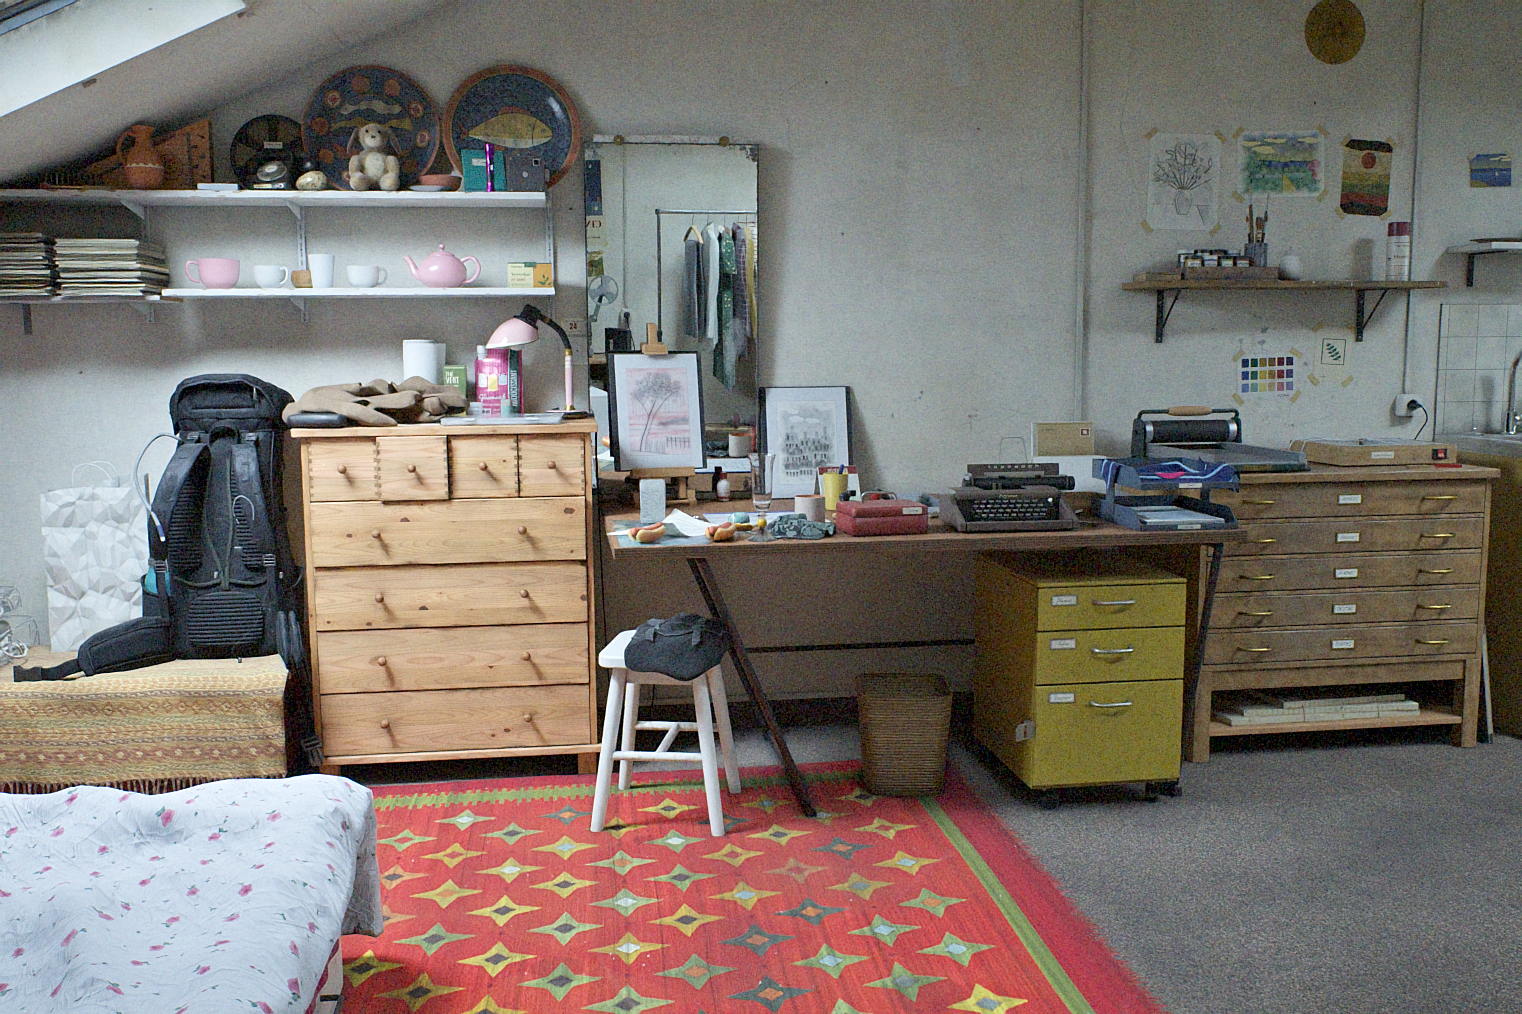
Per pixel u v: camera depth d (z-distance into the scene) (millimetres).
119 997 1686
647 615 4259
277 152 3800
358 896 2679
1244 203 4374
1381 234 4454
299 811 2332
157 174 3680
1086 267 4325
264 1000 1739
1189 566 3943
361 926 2701
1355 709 4051
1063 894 3016
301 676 3613
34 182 3774
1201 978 2614
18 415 3924
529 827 3455
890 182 4203
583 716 3858
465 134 3967
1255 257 4263
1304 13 4326
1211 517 3503
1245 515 3880
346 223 3989
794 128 4141
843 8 4118
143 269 3680
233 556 3667
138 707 3460
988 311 4297
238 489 3665
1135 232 4334
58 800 2340
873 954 2722
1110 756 3523
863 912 2924
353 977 2637
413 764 3992
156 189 3697
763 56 4102
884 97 4169
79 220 3884
